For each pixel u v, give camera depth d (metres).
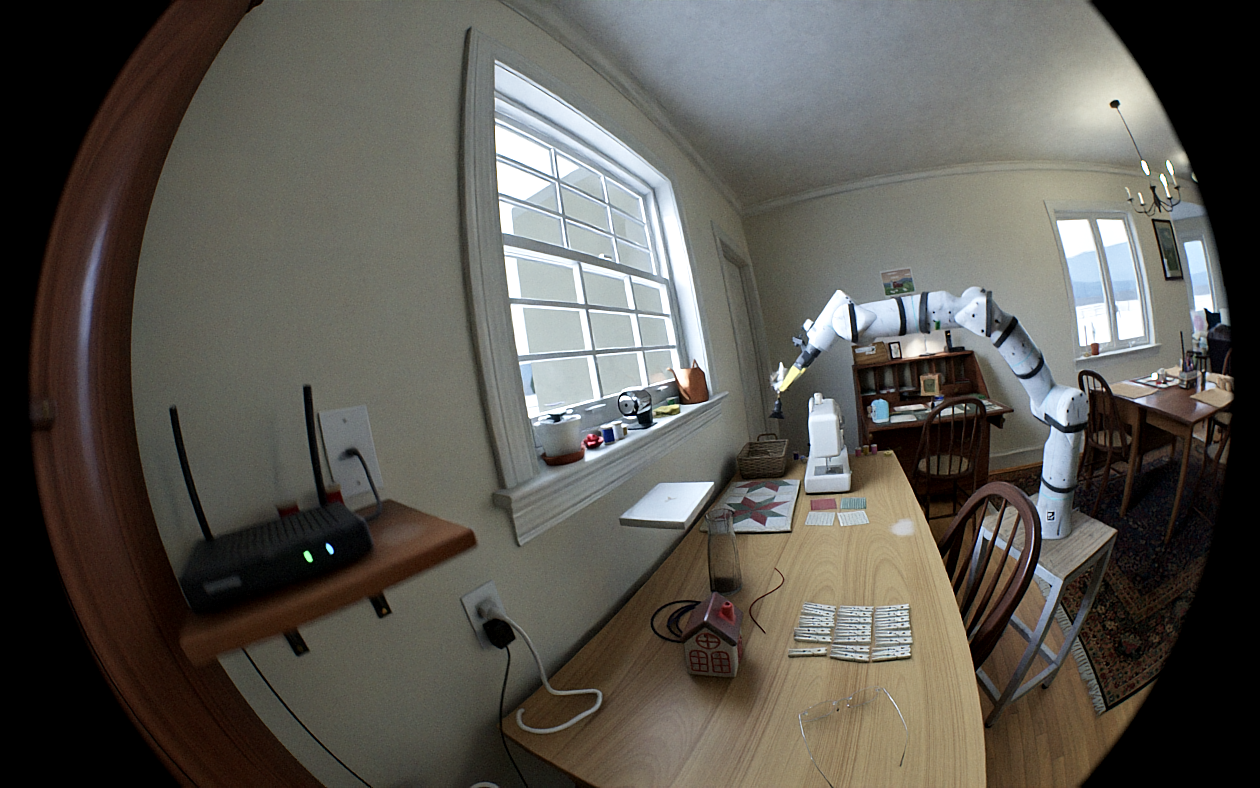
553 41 0.815
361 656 0.302
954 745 0.162
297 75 0.239
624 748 0.354
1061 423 0.456
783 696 0.398
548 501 0.645
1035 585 0.764
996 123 1.039
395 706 0.308
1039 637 0.334
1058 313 1.448
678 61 1.083
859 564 0.686
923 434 1.519
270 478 0.269
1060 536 0.429
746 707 0.397
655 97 1.324
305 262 0.323
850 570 0.676
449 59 0.495
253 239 0.254
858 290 2.455
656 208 1.483
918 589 0.517
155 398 0.143
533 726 0.403
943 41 0.629
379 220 0.417
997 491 0.536
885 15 0.626
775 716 0.362
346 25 0.274
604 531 0.793
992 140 1.235
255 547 0.151
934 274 2.086
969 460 1.390
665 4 0.762
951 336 2.081
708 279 1.714
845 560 0.722
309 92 0.270
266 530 0.187
